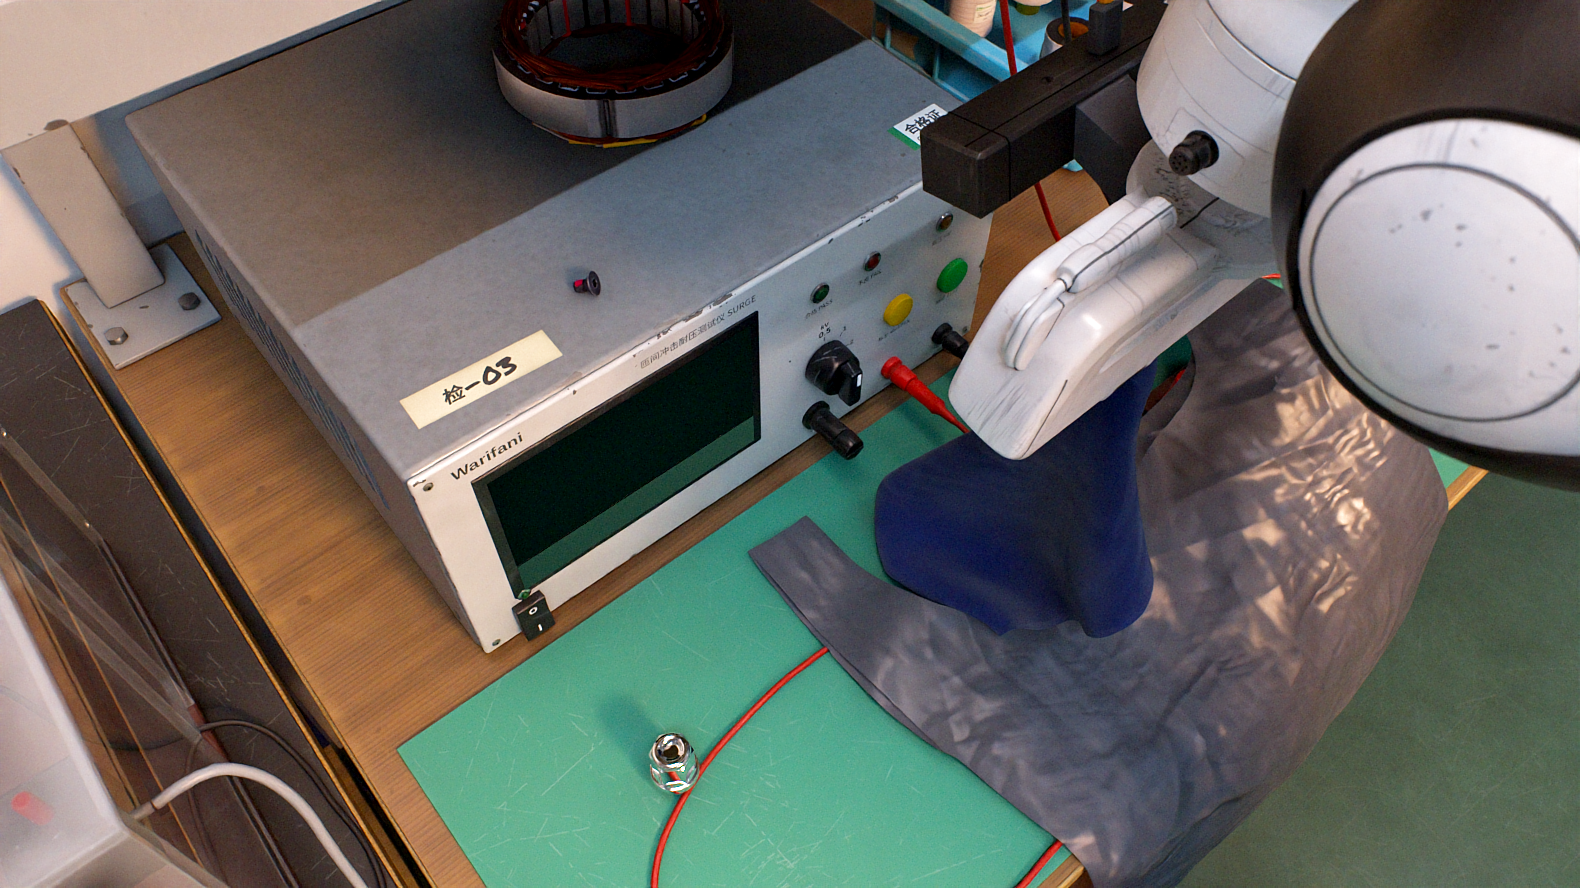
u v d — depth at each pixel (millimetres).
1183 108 324
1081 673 592
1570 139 168
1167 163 387
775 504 662
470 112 609
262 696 589
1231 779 589
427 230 554
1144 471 620
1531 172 172
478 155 588
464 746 572
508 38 579
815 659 600
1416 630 1492
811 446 690
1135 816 556
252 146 590
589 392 505
